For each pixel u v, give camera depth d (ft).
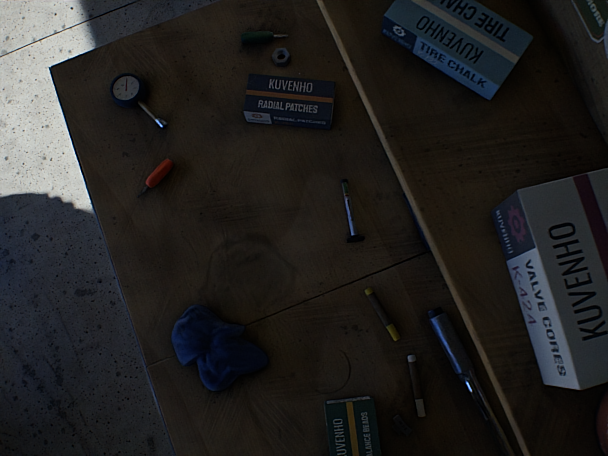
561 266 1.341
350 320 3.230
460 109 1.681
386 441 3.082
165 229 3.393
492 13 1.636
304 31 3.637
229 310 3.272
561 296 1.326
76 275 6.368
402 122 1.680
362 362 3.178
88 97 3.602
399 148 1.663
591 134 1.647
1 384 6.138
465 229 1.602
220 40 3.649
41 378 6.136
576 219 1.364
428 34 1.629
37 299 6.327
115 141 3.529
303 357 3.197
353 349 3.195
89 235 6.462
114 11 7.077
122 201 3.442
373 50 1.734
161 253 3.362
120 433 5.978
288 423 3.124
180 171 3.468
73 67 3.653
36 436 6.002
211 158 3.478
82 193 6.574
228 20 3.677
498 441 2.977
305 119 3.362
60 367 6.154
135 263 3.356
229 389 3.177
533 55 1.708
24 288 6.361
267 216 3.384
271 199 3.405
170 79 3.604
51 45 7.014
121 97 3.509
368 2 1.770
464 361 3.057
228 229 3.377
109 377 6.109
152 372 3.215
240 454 3.100
